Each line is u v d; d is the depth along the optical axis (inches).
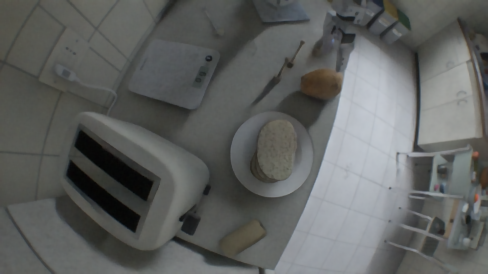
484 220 16.03
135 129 11.02
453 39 29.77
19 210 5.47
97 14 9.33
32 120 7.28
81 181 8.76
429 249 30.42
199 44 16.98
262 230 13.33
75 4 6.85
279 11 17.37
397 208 49.89
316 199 50.09
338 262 47.60
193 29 17.21
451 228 22.29
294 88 16.62
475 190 18.87
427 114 45.85
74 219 9.59
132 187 8.58
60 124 10.32
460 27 24.06
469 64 23.94
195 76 15.82
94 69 12.12
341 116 53.12
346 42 9.98
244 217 15.22
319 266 47.48
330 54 17.22
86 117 8.41
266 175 13.78
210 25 17.29
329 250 48.18
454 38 29.10
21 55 4.67
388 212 49.71
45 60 6.81
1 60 3.28
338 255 47.93
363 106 53.77
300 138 15.53
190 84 15.72
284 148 14.05
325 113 16.42
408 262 42.83
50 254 5.17
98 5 8.88
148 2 14.05
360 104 53.82
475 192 18.56
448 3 23.17
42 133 8.54
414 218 49.36
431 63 44.59
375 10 45.99
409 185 50.95
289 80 16.70
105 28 11.00
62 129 10.69
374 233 48.81
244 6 17.72
